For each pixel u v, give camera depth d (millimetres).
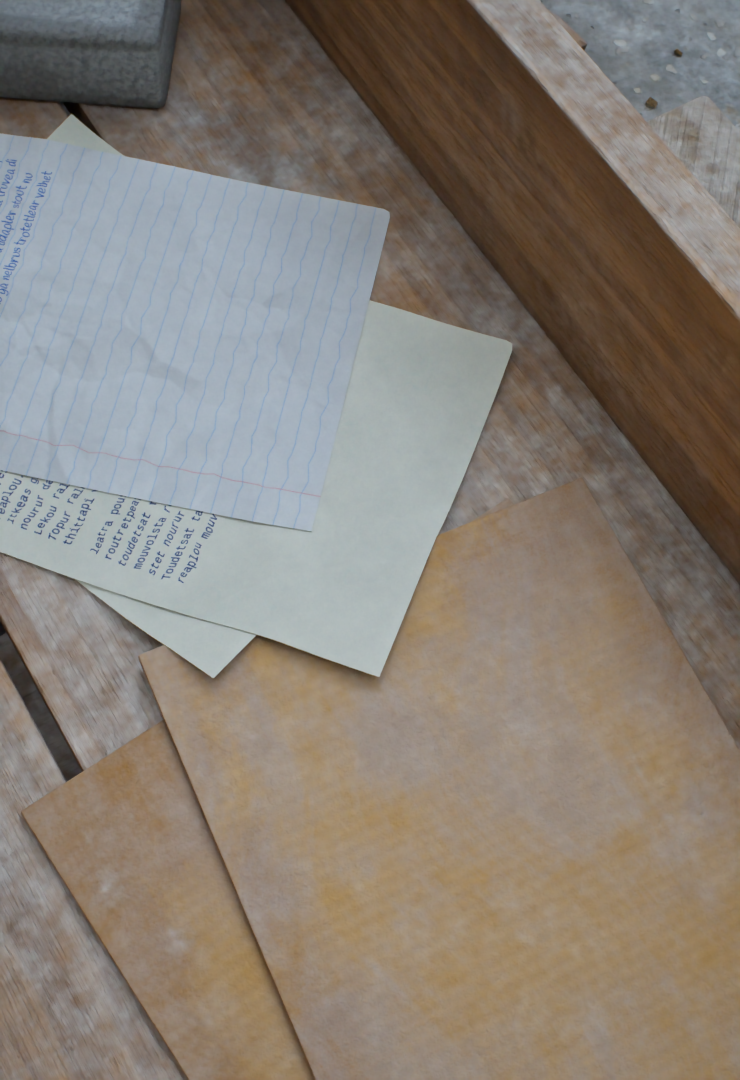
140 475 501
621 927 435
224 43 593
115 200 552
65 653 473
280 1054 418
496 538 491
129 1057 420
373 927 432
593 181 454
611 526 504
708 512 490
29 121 570
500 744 459
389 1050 417
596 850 445
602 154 443
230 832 442
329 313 535
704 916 438
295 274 542
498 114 488
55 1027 422
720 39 778
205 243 546
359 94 585
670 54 771
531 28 464
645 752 460
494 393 522
